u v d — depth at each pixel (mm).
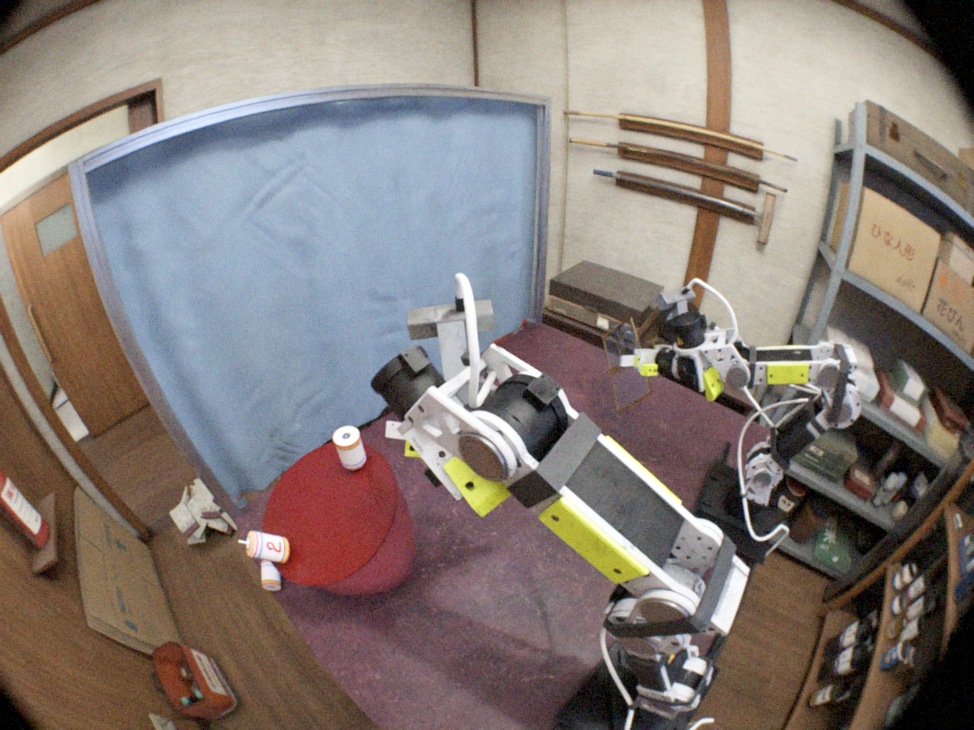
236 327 623
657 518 225
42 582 386
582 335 1679
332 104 576
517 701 416
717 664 860
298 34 1066
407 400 324
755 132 1001
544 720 379
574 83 1490
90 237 326
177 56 756
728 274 1416
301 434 844
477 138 862
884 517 667
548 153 1027
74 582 572
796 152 897
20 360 677
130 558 1059
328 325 794
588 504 224
